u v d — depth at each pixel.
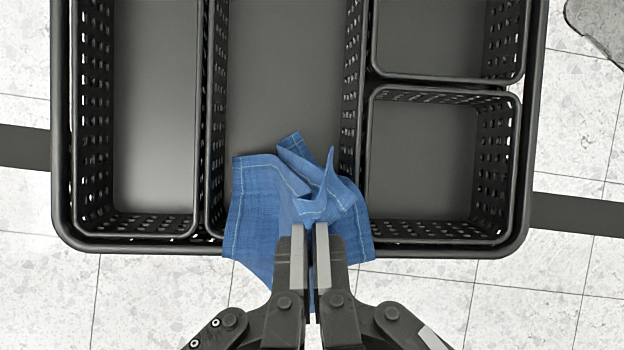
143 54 0.335
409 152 0.365
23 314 0.348
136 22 0.333
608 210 0.396
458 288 0.387
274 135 0.351
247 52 0.343
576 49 0.379
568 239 0.394
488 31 0.357
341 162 0.350
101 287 0.353
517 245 0.320
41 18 0.330
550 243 0.392
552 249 0.393
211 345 0.130
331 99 0.354
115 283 0.354
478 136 0.367
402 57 0.357
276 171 0.294
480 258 0.318
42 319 0.350
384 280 0.378
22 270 0.345
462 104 0.364
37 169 0.339
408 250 0.312
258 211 0.314
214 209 0.316
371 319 0.141
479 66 0.365
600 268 0.400
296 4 0.344
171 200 0.347
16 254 0.343
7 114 0.334
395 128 0.362
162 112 0.340
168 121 0.342
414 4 0.354
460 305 0.388
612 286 0.403
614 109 0.388
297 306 0.141
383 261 0.377
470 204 0.375
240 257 0.298
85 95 0.292
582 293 0.400
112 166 0.339
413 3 0.354
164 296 0.359
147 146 0.341
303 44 0.348
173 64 0.338
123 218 0.328
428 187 0.369
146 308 0.358
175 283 0.359
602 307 0.404
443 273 0.384
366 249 0.304
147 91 0.338
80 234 0.295
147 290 0.357
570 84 0.381
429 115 0.364
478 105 0.360
